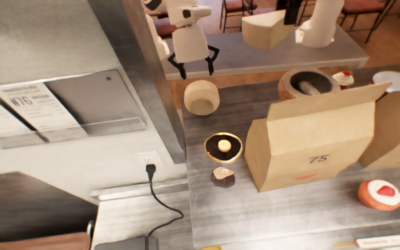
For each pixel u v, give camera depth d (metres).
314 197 0.515
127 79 0.340
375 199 0.452
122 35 0.273
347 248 0.612
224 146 0.589
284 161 0.397
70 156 0.531
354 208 0.490
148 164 0.601
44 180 0.637
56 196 0.759
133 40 0.280
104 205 0.763
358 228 0.642
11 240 0.837
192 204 0.531
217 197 0.537
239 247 0.639
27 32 0.259
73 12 0.246
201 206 0.526
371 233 0.631
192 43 0.605
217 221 0.500
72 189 0.726
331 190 0.522
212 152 0.594
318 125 0.369
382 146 0.483
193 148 0.640
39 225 1.103
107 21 0.255
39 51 0.282
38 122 0.384
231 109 0.729
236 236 0.476
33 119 0.377
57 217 1.007
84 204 0.879
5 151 0.479
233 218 0.501
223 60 1.077
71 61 0.301
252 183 0.552
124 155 0.559
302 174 0.455
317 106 0.344
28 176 0.595
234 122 0.690
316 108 0.349
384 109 0.474
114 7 0.243
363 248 0.609
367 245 0.607
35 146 0.475
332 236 0.635
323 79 0.657
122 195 0.741
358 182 0.528
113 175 0.663
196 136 0.668
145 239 0.557
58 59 0.296
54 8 0.240
